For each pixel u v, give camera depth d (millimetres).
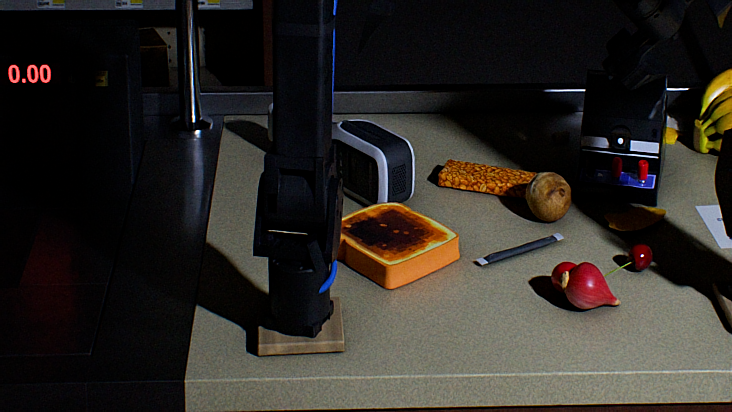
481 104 2192
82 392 1608
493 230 1896
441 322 1712
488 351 1663
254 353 1655
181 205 1942
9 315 1716
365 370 1629
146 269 1805
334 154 1682
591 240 1877
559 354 1660
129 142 1982
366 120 1984
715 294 1761
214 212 1927
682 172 2039
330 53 1646
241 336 1683
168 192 1972
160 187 1984
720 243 1874
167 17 3521
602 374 1632
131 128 1978
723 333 1700
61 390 1606
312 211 1641
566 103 2198
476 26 5288
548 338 1687
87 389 1607
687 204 1961
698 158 2075
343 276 1796
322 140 1636
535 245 1850
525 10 5424
